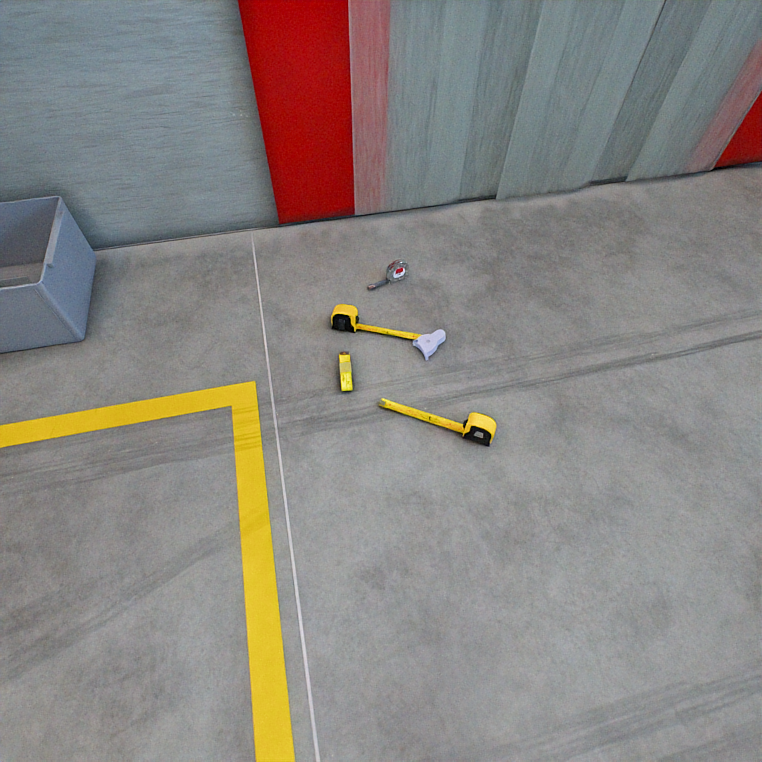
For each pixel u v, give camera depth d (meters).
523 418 0.945
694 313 1.114
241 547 0.795
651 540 0.813
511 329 1.077
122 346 1.031
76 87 0.922
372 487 0.859
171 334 1.052
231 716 0.665
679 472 0.885
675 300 1.137
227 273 1.164
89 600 0.745
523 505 0.844
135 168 1.070
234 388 0.973
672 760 0.645
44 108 0.938
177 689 0.681
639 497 0.856
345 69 0.979
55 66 0.888
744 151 1.397
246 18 0.873
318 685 0.687
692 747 0.653
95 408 0.942
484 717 0.669
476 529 0.819
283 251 1.213
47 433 0.908
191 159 1.082
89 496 0.840
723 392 0.988
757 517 0.839
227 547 0.795
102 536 0.801
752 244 1.258
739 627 0.739
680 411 0.960
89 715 0.663
